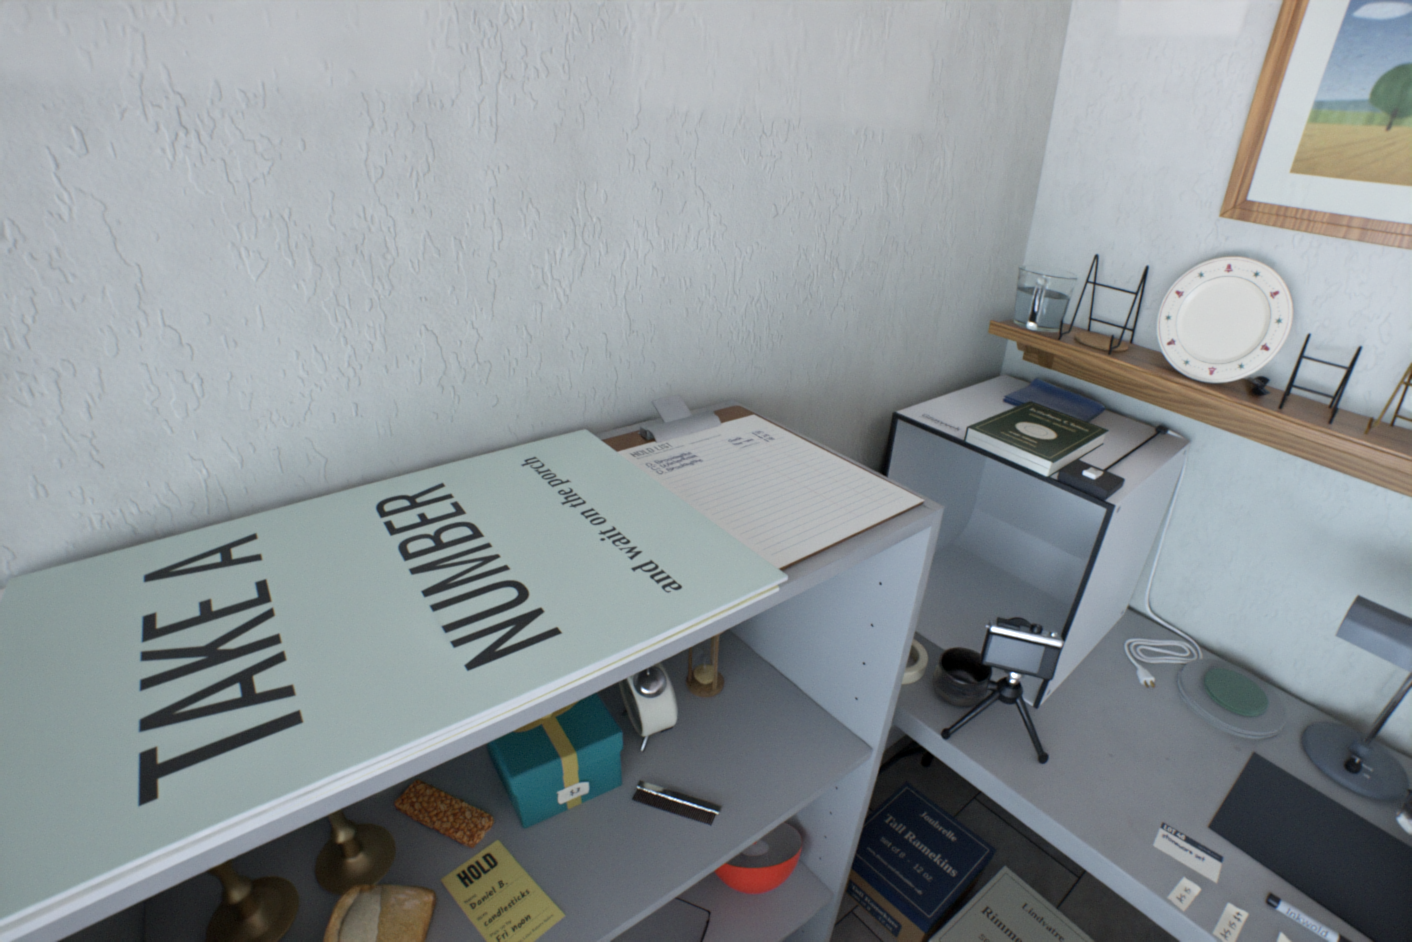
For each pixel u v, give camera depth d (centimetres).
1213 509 119.2
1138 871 82.5
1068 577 139.7
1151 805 92.0
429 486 66.1
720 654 103.8
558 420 80.6
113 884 29.3
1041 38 111.5
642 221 77.1
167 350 51.3
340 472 65.6
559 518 62.5
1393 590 98.8
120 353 49.2
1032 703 110.1
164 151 46.1
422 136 58.2
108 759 34.7
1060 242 129.3
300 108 50.9
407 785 77.9
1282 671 115.2
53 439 48.2
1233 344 100.9
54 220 43.5
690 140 76.6
